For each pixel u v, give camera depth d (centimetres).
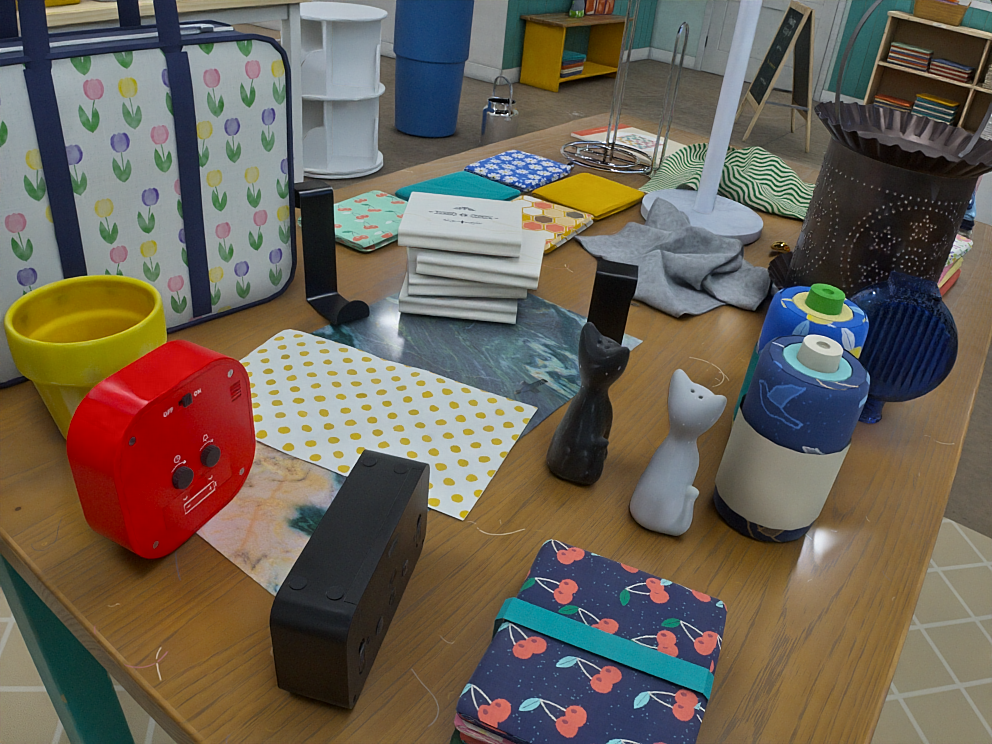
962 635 141.4
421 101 369.3
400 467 42.7
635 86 547.8
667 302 77.6
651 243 90.9
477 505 51.5
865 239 68.3
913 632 141.3
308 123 324.3
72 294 52.8
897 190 65.1
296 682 36.3
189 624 40.8
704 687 35.6
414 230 67.3
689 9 622.2
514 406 61.2
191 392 42.2
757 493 49.0
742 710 39.8
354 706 37.9
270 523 47.9
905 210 65.6
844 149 68.0
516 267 68.0
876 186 66.0
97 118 52.3
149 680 37.6
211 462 45.1
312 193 68.3
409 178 104.6
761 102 433.4
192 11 204.5
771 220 106.2
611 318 64.2
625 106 488.3
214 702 37.1
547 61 494.7
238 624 41.2
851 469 59.0
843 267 70.6
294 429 55.4
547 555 42.3
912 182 64.3
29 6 46.2
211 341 65.0
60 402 48.4
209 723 36.1
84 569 43.0
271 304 71.5
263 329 67.6
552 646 37.1
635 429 60.7
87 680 81.8
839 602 47.0
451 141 380.4
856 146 65.7
